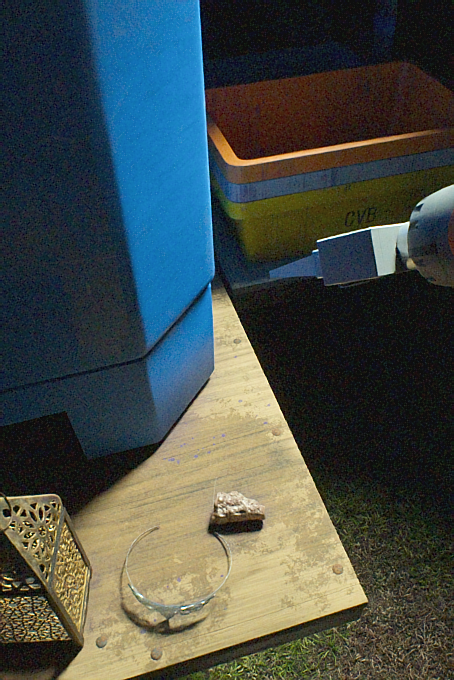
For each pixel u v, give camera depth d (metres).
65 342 0.749
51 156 0.582
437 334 1.956
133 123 0.619
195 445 0.974
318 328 1.991
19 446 0.988
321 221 1.272
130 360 0.818
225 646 0.746
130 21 0.564
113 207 0.642
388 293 2.108
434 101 1.383
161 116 0.659
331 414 1.733
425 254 0.576
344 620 0.813
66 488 0.926
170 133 0.686
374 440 1.649
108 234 0.661
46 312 0.709
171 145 0.696
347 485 1.561
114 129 0.595
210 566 0.824
